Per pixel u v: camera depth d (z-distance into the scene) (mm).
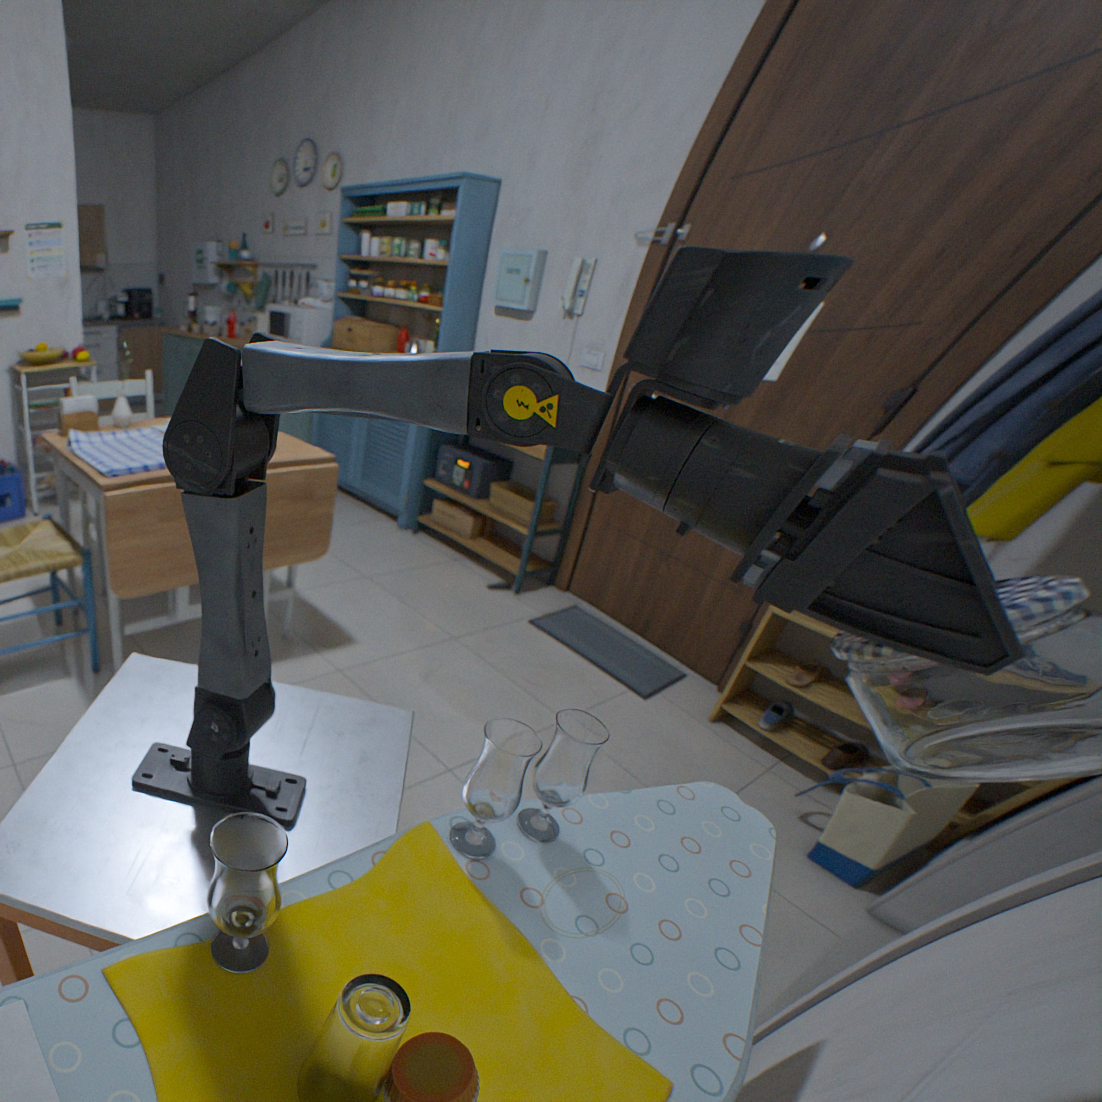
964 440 1494
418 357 370
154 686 905
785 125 1739
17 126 2622
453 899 555
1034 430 1429
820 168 1698
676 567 2386
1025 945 512
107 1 3028
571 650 2551
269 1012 476
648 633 2608
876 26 1614
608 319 2290
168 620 2229
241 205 4279
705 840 596
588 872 572
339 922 540
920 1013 491
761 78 1766
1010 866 1262
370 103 2957
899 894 1412
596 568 2778
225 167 4278
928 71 1562
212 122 4225
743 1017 441
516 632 2651
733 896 537
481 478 2982
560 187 2276
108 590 2100
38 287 3147
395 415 399
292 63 3351
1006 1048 357
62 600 2809
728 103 1815
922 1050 417
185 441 498
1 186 2750
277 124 3627
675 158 1944
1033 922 563
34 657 2453
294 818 701
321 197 3529
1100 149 1426
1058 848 1211
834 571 250
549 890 558
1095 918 496
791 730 1998
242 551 547
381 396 395
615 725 2150
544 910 541
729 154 1837
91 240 5139
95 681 2328
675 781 1911
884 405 1665
